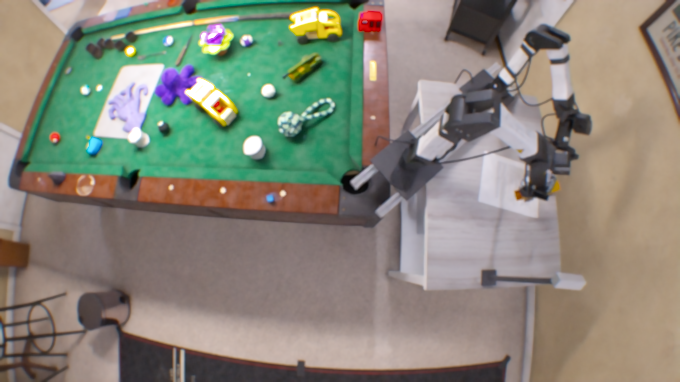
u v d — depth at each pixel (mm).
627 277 895
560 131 805
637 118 875
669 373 540
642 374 668
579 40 1199
